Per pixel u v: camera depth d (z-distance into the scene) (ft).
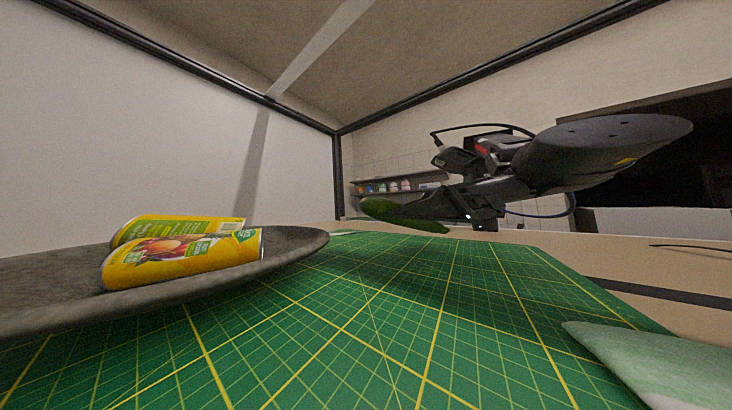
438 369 0.231
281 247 0.765
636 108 7.155
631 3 1.022
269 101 1.904
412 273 0.553
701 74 2.923
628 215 3.186
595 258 0.675
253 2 3.184
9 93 0.877
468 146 1.231
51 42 0.981
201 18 3.434
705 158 11.159
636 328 0.297
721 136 10.612
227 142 1.635
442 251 0.801
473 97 5.090
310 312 0.360
